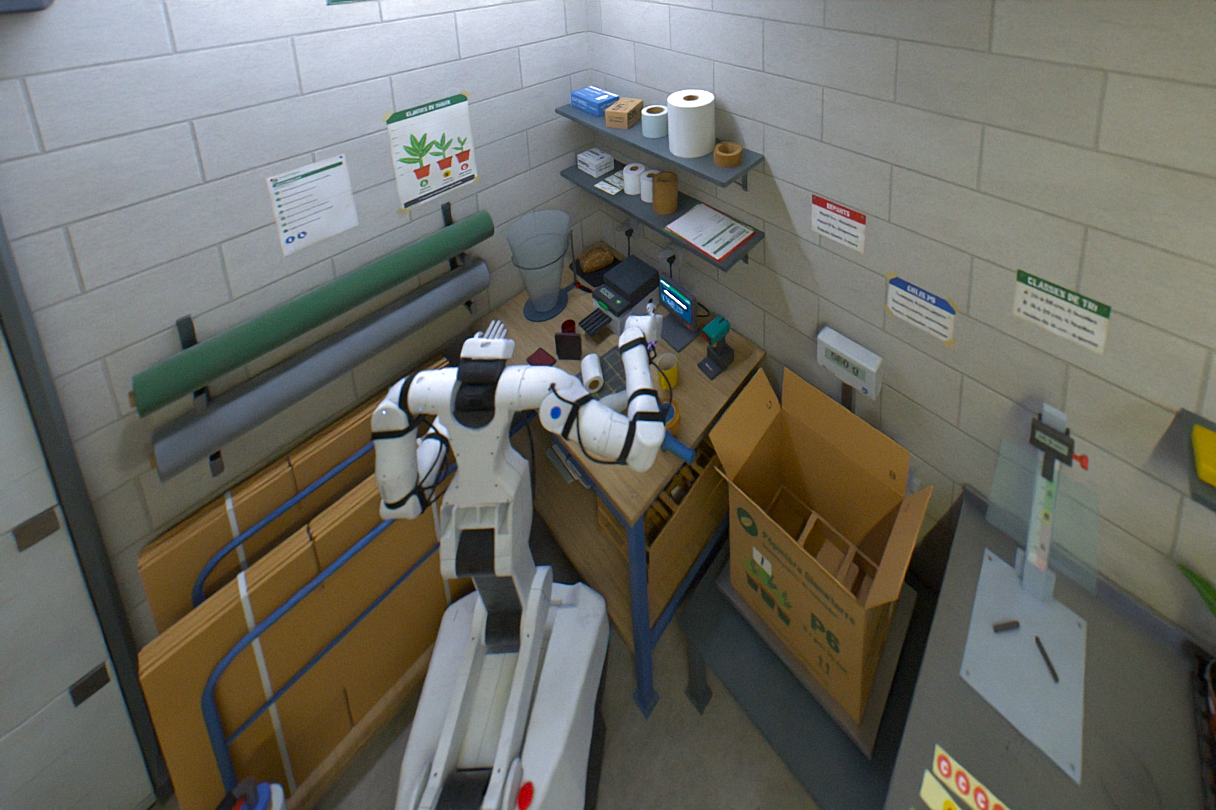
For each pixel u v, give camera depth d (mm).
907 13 1430
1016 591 1293
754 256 1982
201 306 1490
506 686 1424
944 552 1620
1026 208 1303
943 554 1624
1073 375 1290
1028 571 1282
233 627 1268
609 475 1554
